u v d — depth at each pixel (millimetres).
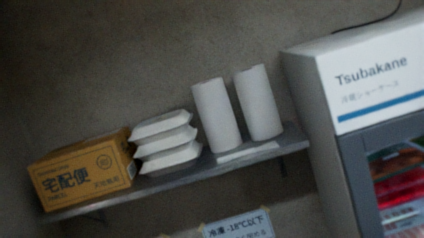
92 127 1457
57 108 1449
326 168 1089
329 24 1364
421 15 964
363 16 1355
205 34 1384
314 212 1489
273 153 1140
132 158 1349
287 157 1454
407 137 816
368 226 854
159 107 1436
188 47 1394
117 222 1523
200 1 1364
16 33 1404
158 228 1521
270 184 1475
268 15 1365
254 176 1471
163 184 1167
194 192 1490
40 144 1476
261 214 1496
